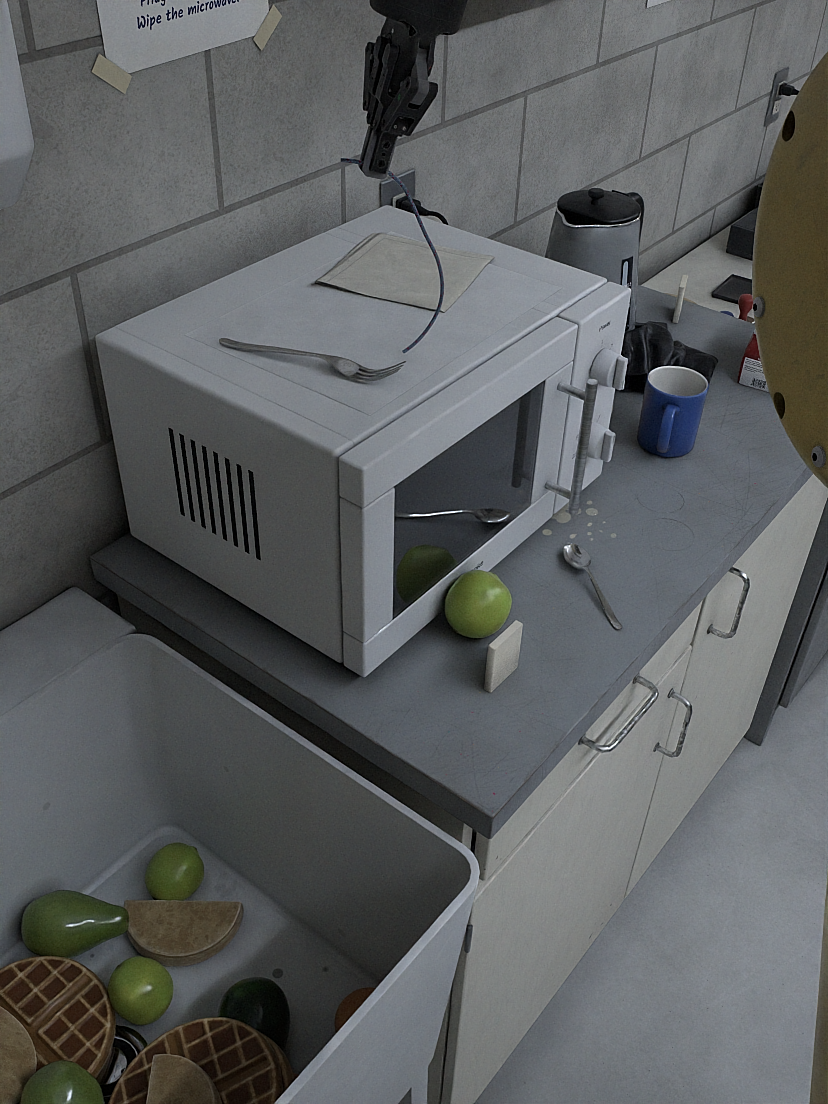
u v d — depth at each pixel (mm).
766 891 1918
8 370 1040
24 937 1162
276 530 1018
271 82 1153
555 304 1130
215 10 1053
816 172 281
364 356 1031
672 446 1375
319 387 984
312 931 1230
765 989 1772
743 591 1364
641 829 1651
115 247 1081
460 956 1177
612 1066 1666
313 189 1278
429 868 1010
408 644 1110
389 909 1094
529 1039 1697
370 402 966
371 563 966
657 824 1742
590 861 1457
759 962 1810
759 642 1786
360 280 1156
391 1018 915
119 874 1287
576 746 1158
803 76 2404
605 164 1832
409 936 1094
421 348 1047
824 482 299
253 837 1218
